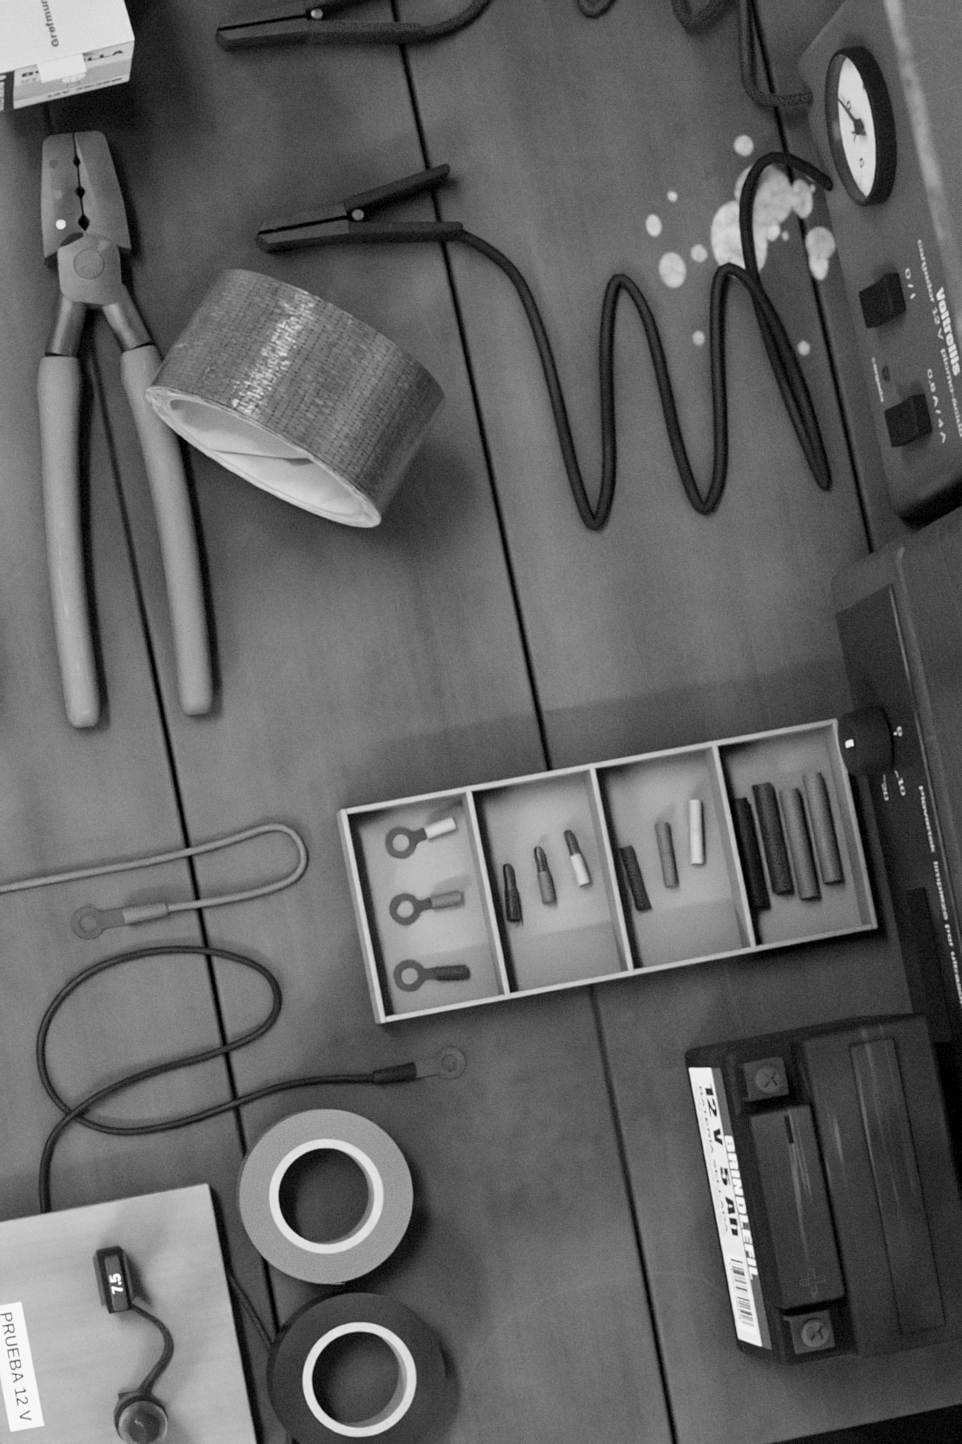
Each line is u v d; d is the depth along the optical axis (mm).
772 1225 1063
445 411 1163
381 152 1168
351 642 1158
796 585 1160
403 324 1165
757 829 1153
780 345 1158
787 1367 1082
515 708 1157
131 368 1148
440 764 1156
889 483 1148
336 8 1169
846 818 1146
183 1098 1149
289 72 1169
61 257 1151
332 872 1154
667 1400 1149
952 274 1042
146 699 1157
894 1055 1065
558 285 1166
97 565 1159
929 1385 1144
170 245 1165
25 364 1163
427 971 1149
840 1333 1080
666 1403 1146
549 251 1166
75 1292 1133
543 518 1161
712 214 1167
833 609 1160
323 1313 1124
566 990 1151
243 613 1159
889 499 1162
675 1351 1145
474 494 1162
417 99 1170
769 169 1168
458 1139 1148
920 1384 1144
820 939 1153
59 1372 1132
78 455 1150
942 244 1043
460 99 1169
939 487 1096
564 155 1168
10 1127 1148
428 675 1158
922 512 1140
